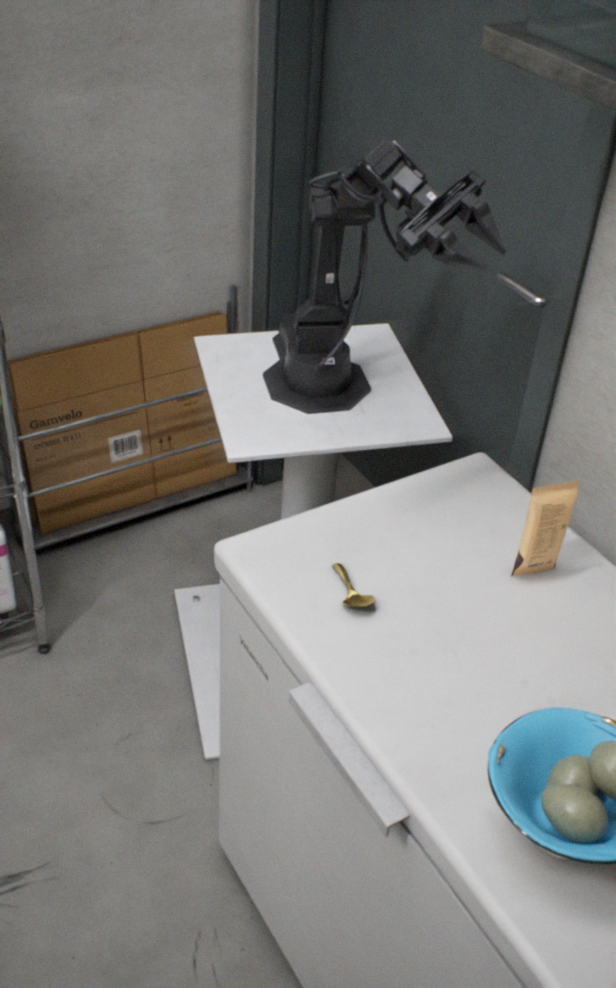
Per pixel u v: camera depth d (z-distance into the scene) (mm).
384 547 1619
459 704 1382
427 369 2353
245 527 2930
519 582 1575
